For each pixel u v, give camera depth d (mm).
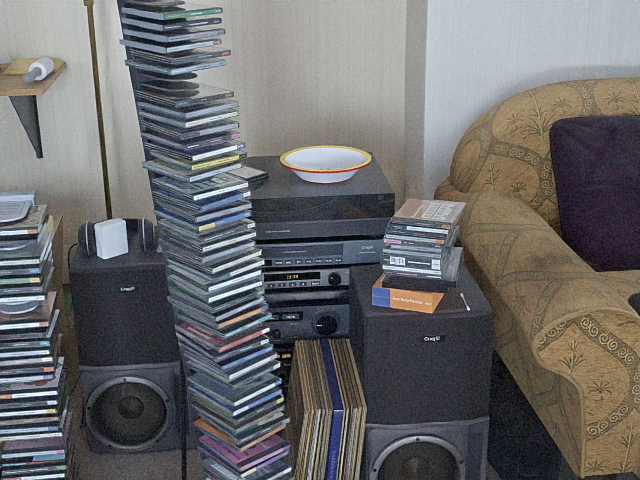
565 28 2836
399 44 3160
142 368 2249
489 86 2878
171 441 2328
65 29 3043
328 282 2208
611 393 1867
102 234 2195
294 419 2096
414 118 3065
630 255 2339
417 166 3067
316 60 3153
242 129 3213
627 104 2514
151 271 2166
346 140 3261
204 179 1756
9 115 3124
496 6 2794
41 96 3112
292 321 2250
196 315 1795
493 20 2808
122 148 3199
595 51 2870
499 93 2889
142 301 2189
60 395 1889
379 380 1954
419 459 2048
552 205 2469
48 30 3039
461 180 2510
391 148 3286
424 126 2906
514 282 2023
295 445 2035
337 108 3218
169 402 2279
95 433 2285
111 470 2282
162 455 2339
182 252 1755
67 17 3030
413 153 3125
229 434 1810
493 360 2505
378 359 1937
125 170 3227
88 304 2179
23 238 1711
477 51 2837
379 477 2026
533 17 2816
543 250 2082
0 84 2748
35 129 3122
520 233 2190
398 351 1928
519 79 2879
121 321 2201
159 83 1761
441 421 1998
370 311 1938
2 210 1775
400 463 2013
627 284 2270
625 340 1834
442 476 2034
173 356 2250
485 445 2035
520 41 2838
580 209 2324
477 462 2075
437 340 1925
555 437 2090
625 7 2830
